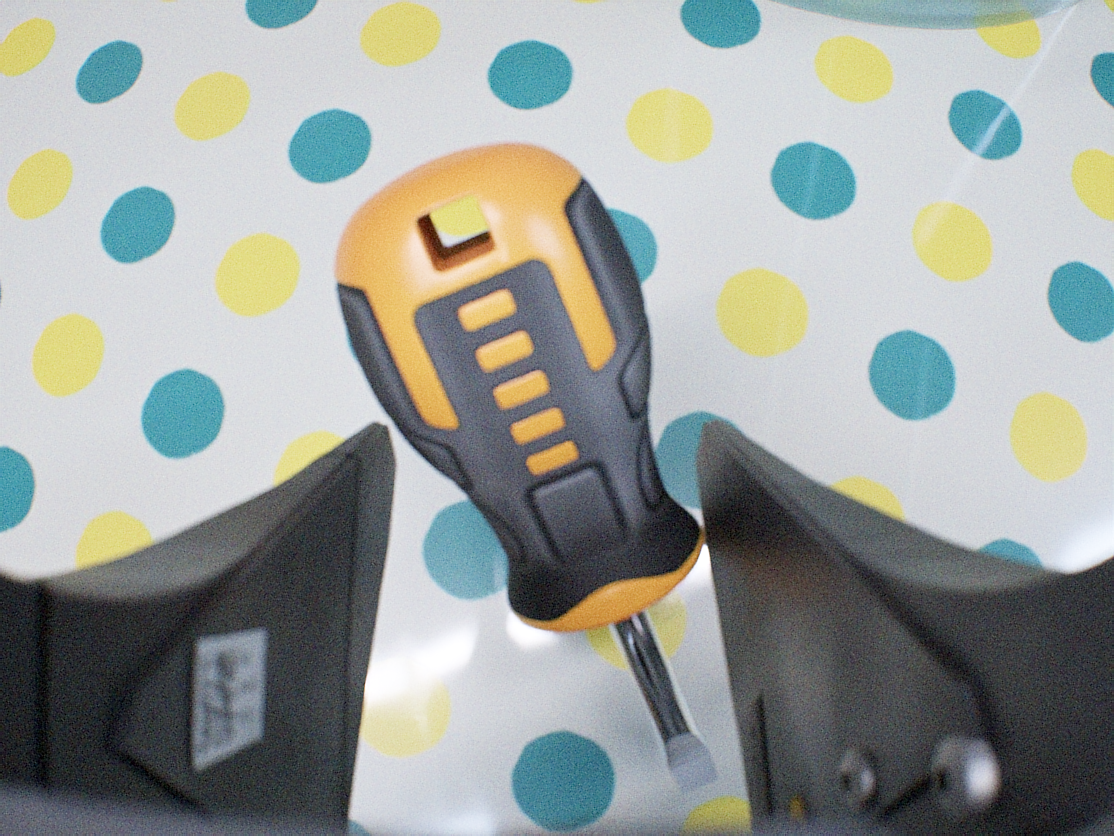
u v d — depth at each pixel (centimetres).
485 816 21.6
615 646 22.6
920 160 25.9
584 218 11.8
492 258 11.2
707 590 22.9
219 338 24.9
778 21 27.1
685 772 15.6
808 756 9.2
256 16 27.6
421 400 11.8
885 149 26.0
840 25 27.1
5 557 23.4
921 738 6.3
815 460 23.7
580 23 27.2
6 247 25.8
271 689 8.5
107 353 24.8
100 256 25.6
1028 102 26.4
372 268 11.4
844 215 25.4
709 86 26.5
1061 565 22.8
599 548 13.0
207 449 24.1
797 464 23.7
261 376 24.6
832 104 26.4
